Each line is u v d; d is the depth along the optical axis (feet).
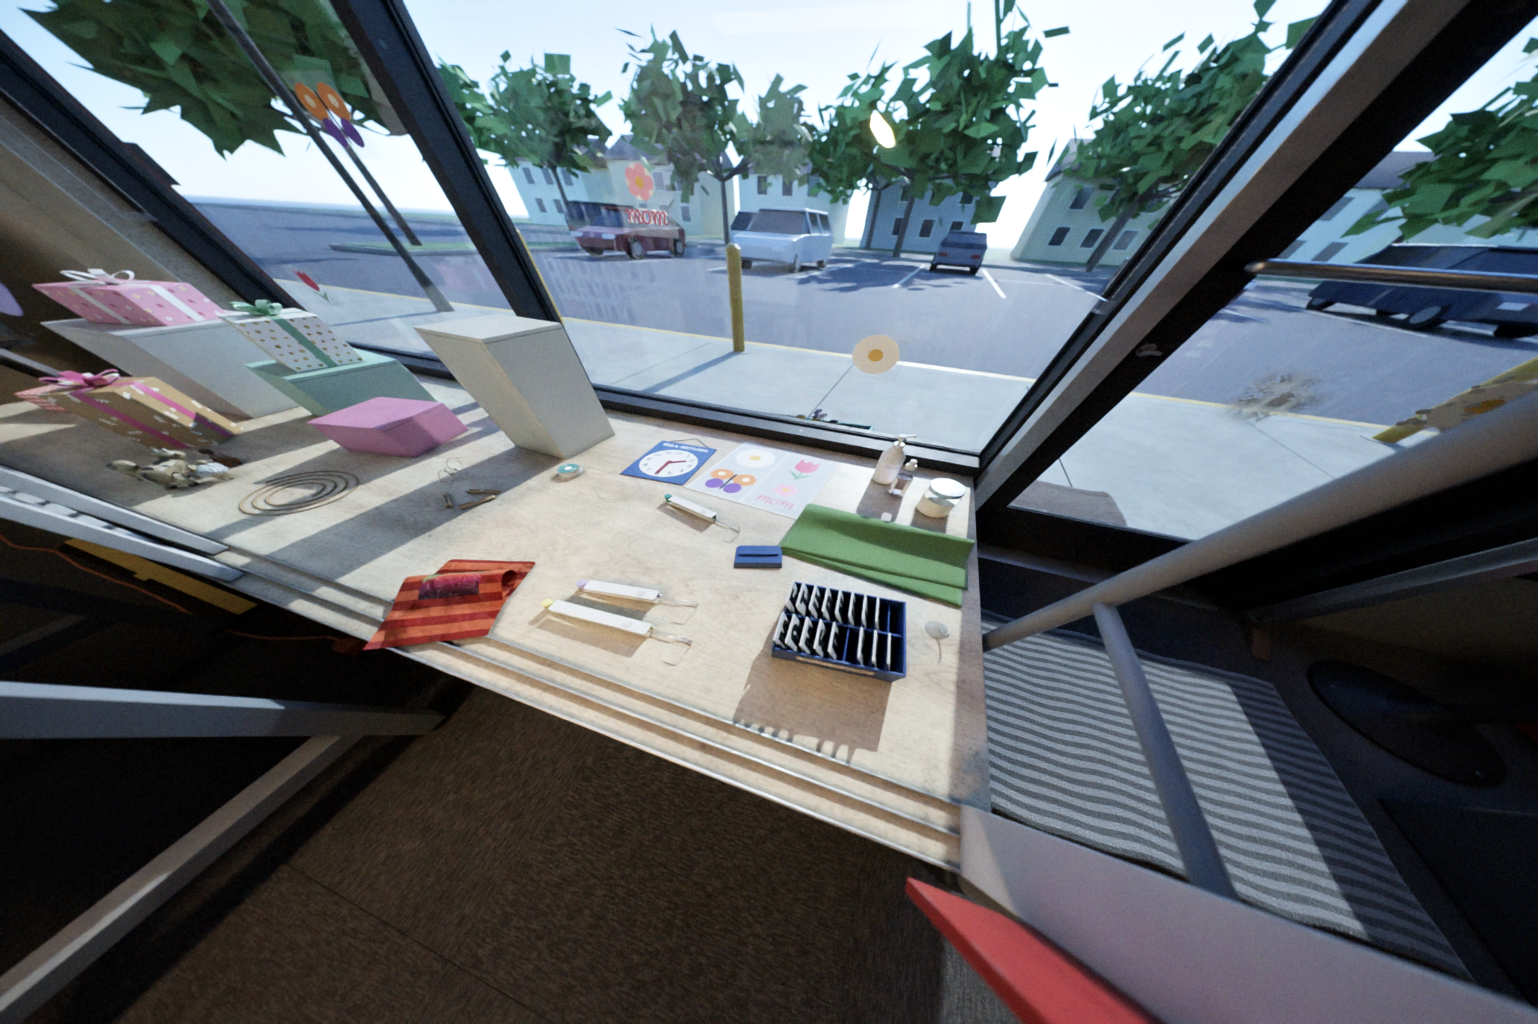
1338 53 1.241
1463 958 1.945
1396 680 3.150
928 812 1.357
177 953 1.747
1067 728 2.753
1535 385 1.911
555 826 2.178
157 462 2.523
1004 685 2.993
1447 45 1.262
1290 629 3.619
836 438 3.492
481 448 3.246
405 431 2.959
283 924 1.833
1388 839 2.333
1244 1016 0.523
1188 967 0.599
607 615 1.877
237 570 2.065
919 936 1.909
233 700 1.584
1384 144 1.452
